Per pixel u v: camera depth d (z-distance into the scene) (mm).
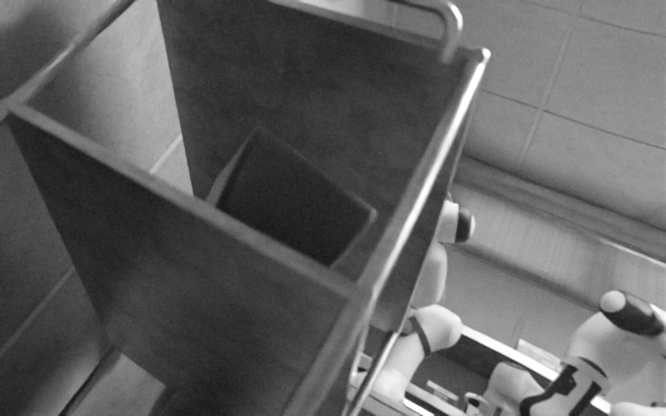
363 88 904
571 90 2570
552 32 2478
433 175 641
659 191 2588
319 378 507
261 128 800
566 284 2609
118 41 1218
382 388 1415
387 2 2859
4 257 1140
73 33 1098
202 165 1375
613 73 2389
